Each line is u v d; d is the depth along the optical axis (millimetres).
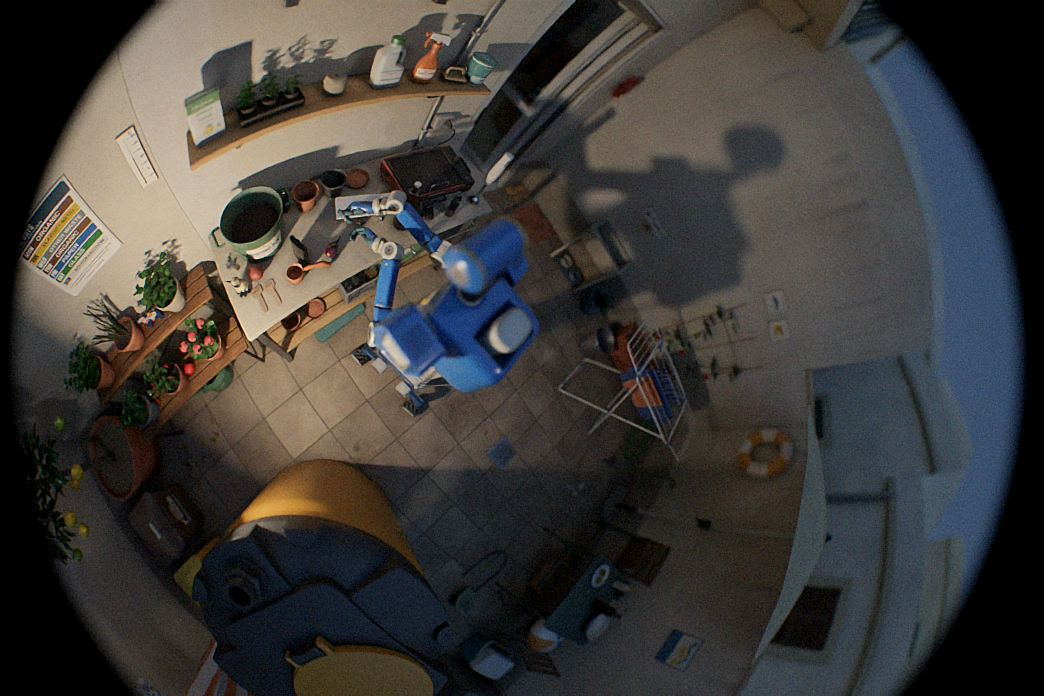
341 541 657
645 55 1069
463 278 597
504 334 800
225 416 1172
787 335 1772
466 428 2101
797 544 799
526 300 2577
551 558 2267
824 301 1378
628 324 3035
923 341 639
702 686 768
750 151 1236
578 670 1371
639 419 3287
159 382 574
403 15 400
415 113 963
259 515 636
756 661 681
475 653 1555
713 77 1029
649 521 2441
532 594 2158
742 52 734
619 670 1224
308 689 319
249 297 770
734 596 1245
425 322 719
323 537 629
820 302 1411
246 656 282
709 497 2206
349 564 631
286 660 353
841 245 1065
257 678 258
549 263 2809
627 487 3028
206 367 879
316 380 1568
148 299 411
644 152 1813
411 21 440
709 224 1829
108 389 340
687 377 2657
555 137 2030
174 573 474
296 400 1475
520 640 1534
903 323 795
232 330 990
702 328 2413
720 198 1635
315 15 233
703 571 1614
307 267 871
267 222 732
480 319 821
